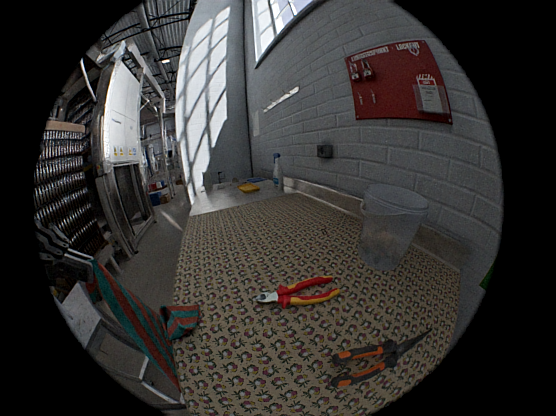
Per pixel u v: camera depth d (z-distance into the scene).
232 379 0.072
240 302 0.230
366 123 0.394
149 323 0.084
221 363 0.099
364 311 0.162
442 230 0.174
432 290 0.102
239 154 1.761
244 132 1.688
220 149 1.632
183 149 1.420
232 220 0.590
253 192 0.983
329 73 0.429
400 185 0.334
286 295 0.225
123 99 0.916
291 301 0.212
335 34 0.242
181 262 0.335
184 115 1.272
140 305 0.089
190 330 0.140
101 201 0.883
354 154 0.501
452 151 0.105
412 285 0.155
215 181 1.736
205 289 0.256
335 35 0.247
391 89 0.223
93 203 1.191
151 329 0.080
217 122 1.494
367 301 0.180
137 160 1.862
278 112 0.958
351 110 0.432
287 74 0.695
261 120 1.277
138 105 1.506
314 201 0.732
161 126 3.341
